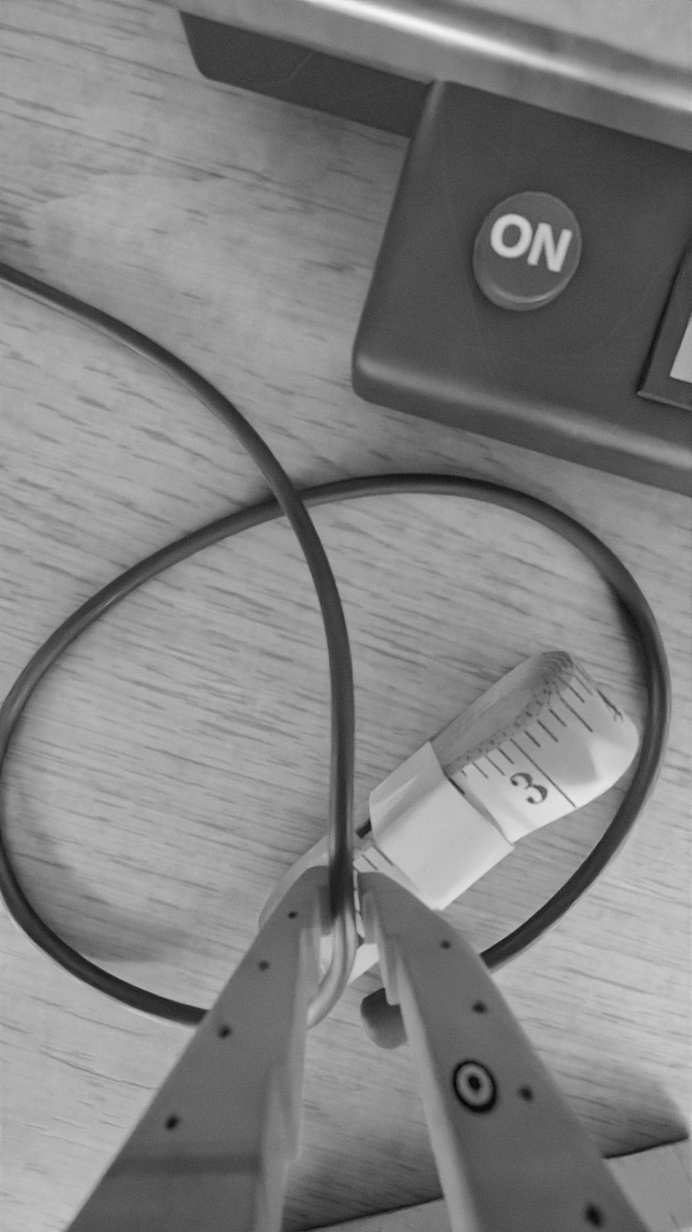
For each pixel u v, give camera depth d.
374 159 0.103
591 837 0.118
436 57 0.075
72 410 0.111
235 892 0.122
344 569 0.113
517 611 0.112
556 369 0.082
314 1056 0.126
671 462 0.086
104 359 0.109
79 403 0.110
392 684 0.115
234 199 0.105
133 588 0.111
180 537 0.113
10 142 0.105
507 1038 0.057
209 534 0.108
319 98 0.093
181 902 0.123
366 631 0.114
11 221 0.107
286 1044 0.057
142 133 0.104
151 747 0.119
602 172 0.079
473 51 0.073
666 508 0.109
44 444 0.112
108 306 0.108
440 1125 0.054
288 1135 0.058
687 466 0.085
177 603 0.115
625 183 0.079
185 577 0.114
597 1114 0.125
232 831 0.120
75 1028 0.127
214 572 0.114
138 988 0.121
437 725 0.116
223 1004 0.063
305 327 0.107
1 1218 0.134
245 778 0.119
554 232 0.077
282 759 0.118
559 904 0.112
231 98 0.103
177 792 0.120
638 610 0.107
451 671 0.114
